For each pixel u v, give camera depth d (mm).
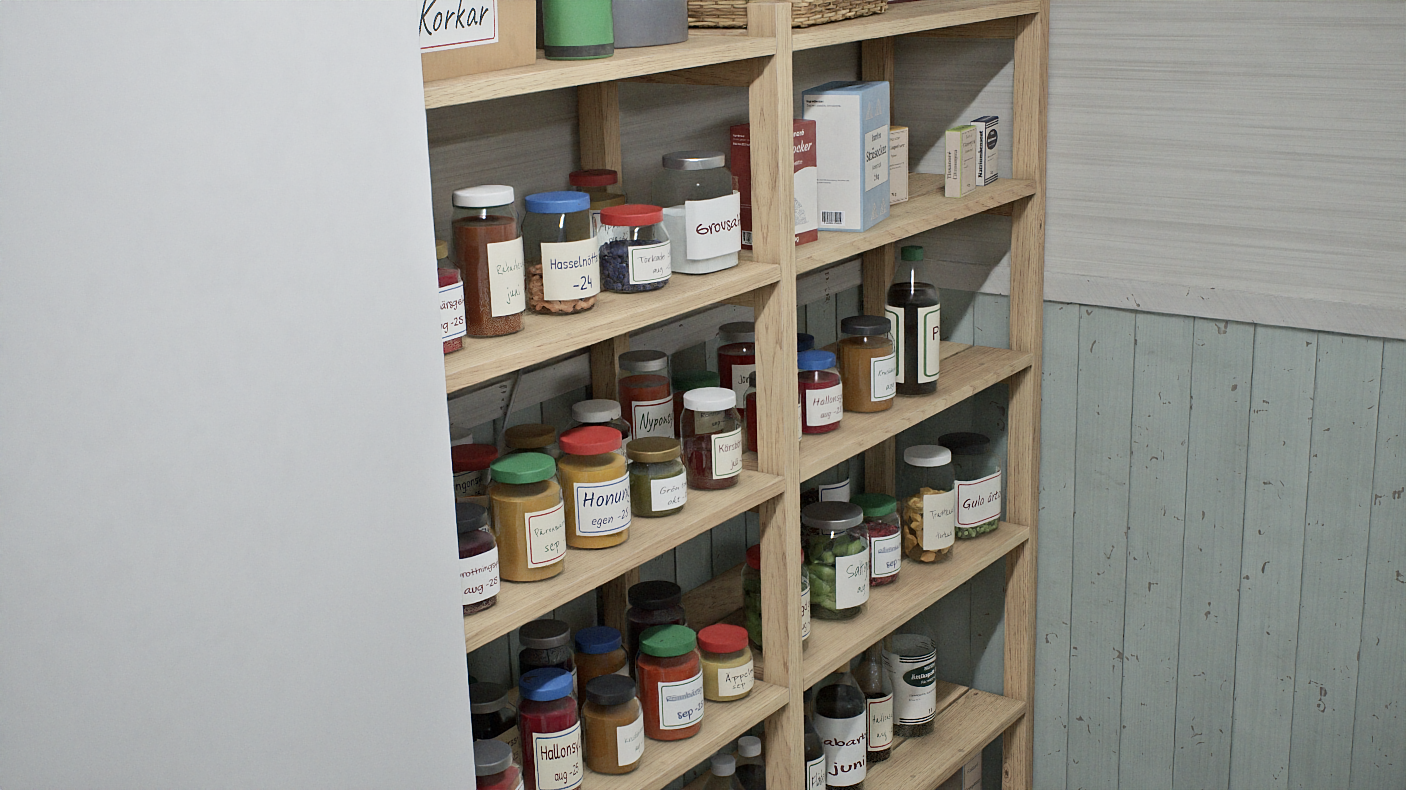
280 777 1391
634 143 2459
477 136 2201
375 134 1379
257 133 1284
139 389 1231
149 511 1252
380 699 1471
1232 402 2706
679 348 2596
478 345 1838
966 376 2707
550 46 1895
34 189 1143
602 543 2029
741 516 2812
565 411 2414
